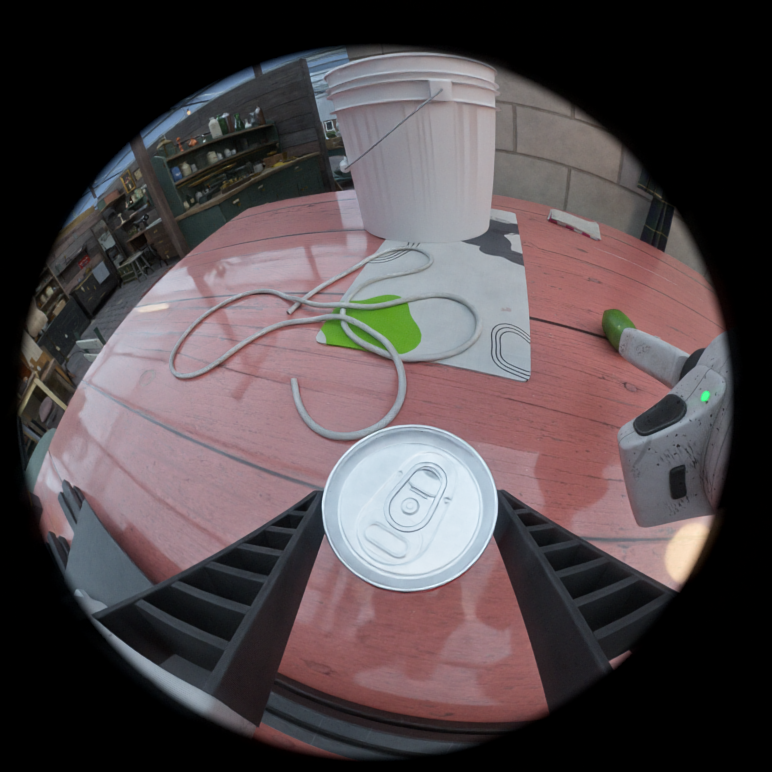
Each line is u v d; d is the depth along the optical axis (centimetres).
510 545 7.0
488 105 21.8
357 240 48.9
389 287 37.8
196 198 146.3
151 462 27.5
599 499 19.0
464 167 31.9
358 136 30.5
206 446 27.8
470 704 11.4
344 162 39.7
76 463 29.4
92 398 38.1
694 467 6.3
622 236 48.6
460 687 12.7
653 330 28.5
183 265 63.6
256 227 66.7
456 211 38.9
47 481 28.0
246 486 24.7
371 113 25.4
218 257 58.8
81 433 33.2
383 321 33.9
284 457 26.0
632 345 13.4
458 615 16.5
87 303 294.9
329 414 27.9
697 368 6.6
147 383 35.9
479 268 38.5
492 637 14.9
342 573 19.6
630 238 48.5
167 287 56.8
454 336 31.1
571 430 23.2
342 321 33.8
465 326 31.8
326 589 19.0
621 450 9.8
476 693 12.0
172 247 294.1
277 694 10.9
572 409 24.3
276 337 35.6
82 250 255.8
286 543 7.0
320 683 14.0
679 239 45.7
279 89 134.3
